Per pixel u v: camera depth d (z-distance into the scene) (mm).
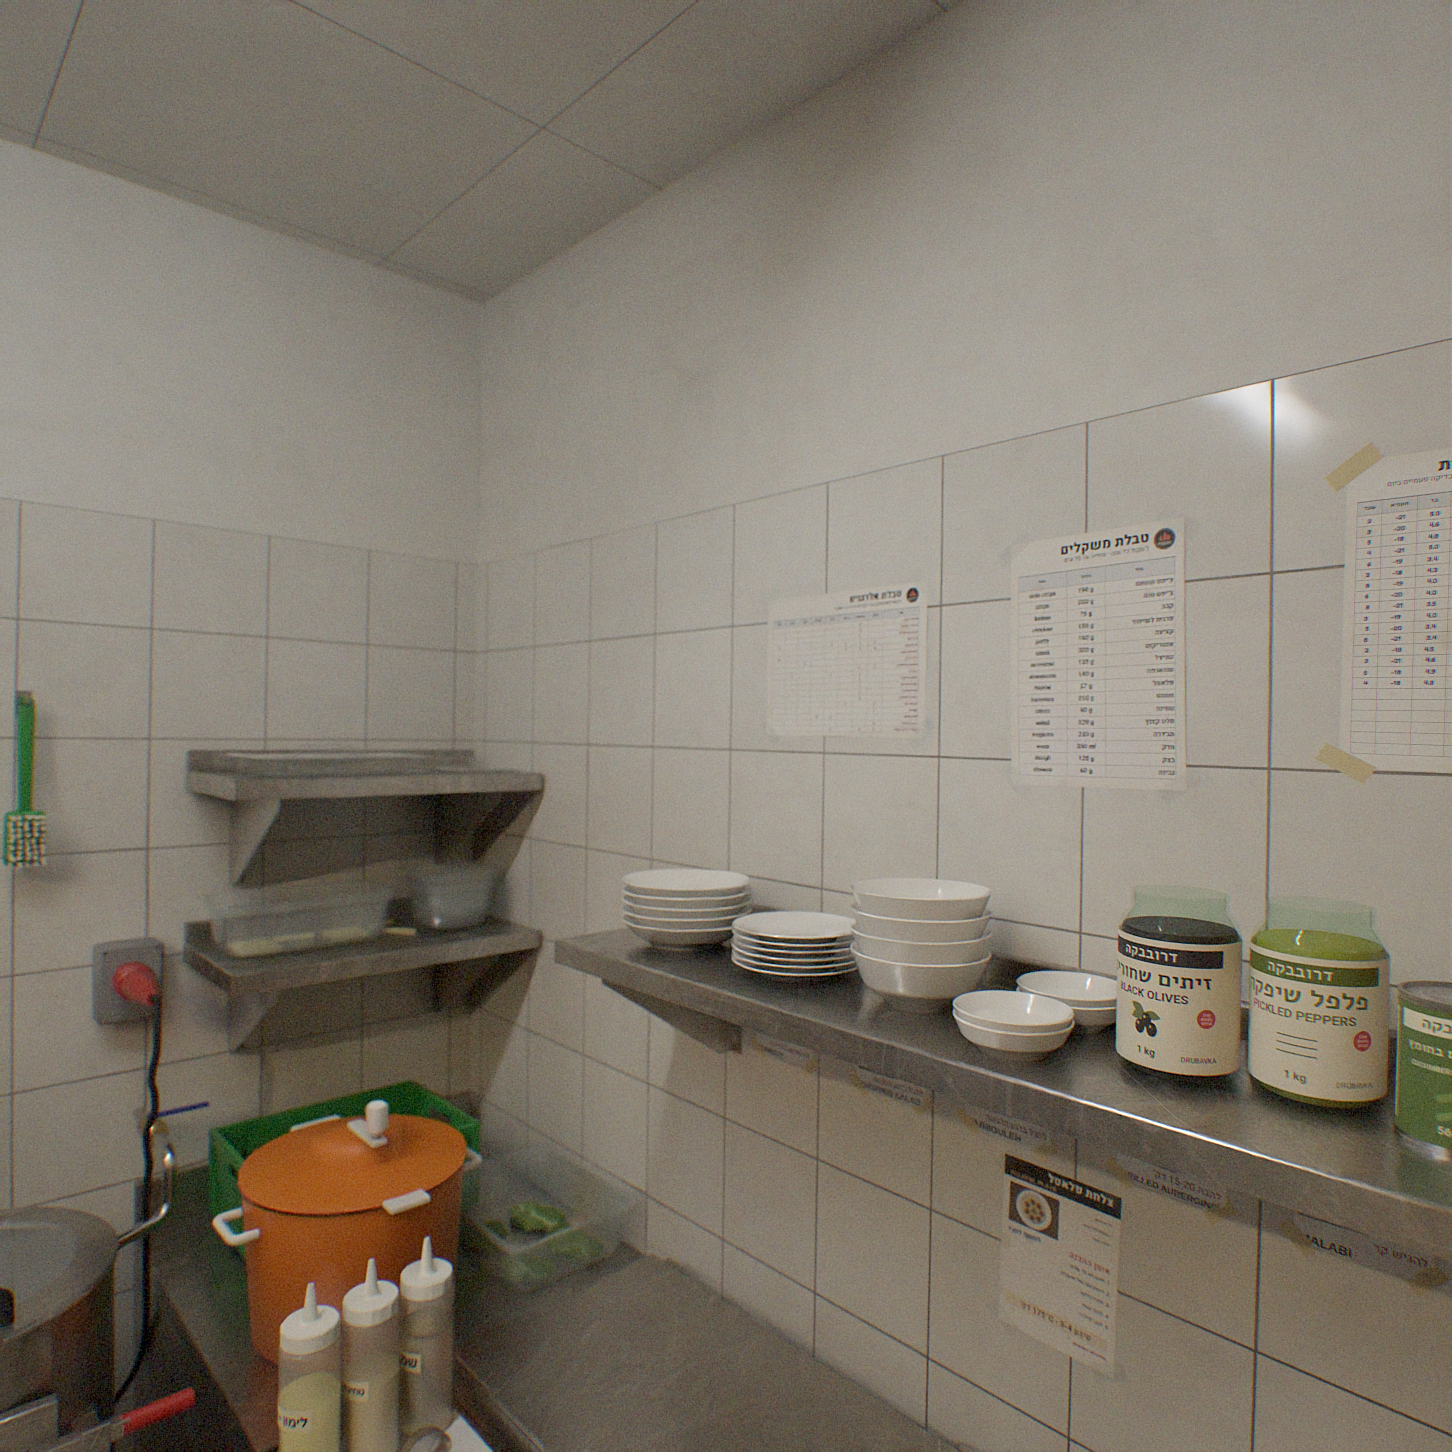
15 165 1559
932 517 1263
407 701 2047
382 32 1305
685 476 1632
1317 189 932
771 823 1471
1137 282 1065
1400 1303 869
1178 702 1026
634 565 1732
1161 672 1040
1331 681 921
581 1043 1834
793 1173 1428
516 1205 1796
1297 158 946
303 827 1898
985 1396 1184
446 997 2045
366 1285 1164
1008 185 1185
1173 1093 820
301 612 1892
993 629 1194
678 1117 1623
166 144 1563
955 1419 1215
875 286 1337
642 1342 1330
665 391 1675
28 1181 1585
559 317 1926
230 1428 1267
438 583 2094
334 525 1935
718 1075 1551
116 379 1666
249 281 1817
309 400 1898
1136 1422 1045
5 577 1560
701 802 1590
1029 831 1154
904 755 1291
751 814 1504
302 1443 1080
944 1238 1232
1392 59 886
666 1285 1470
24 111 1475
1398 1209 638
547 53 1345
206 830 1776
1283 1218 943
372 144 1563
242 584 1815
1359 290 906
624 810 1744
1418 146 871
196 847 1764
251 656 1828
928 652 1265
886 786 1312
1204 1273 997
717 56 1347
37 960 1594
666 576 1665
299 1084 1895
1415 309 872
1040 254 1152
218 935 1772
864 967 1058
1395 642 881
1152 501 1050
